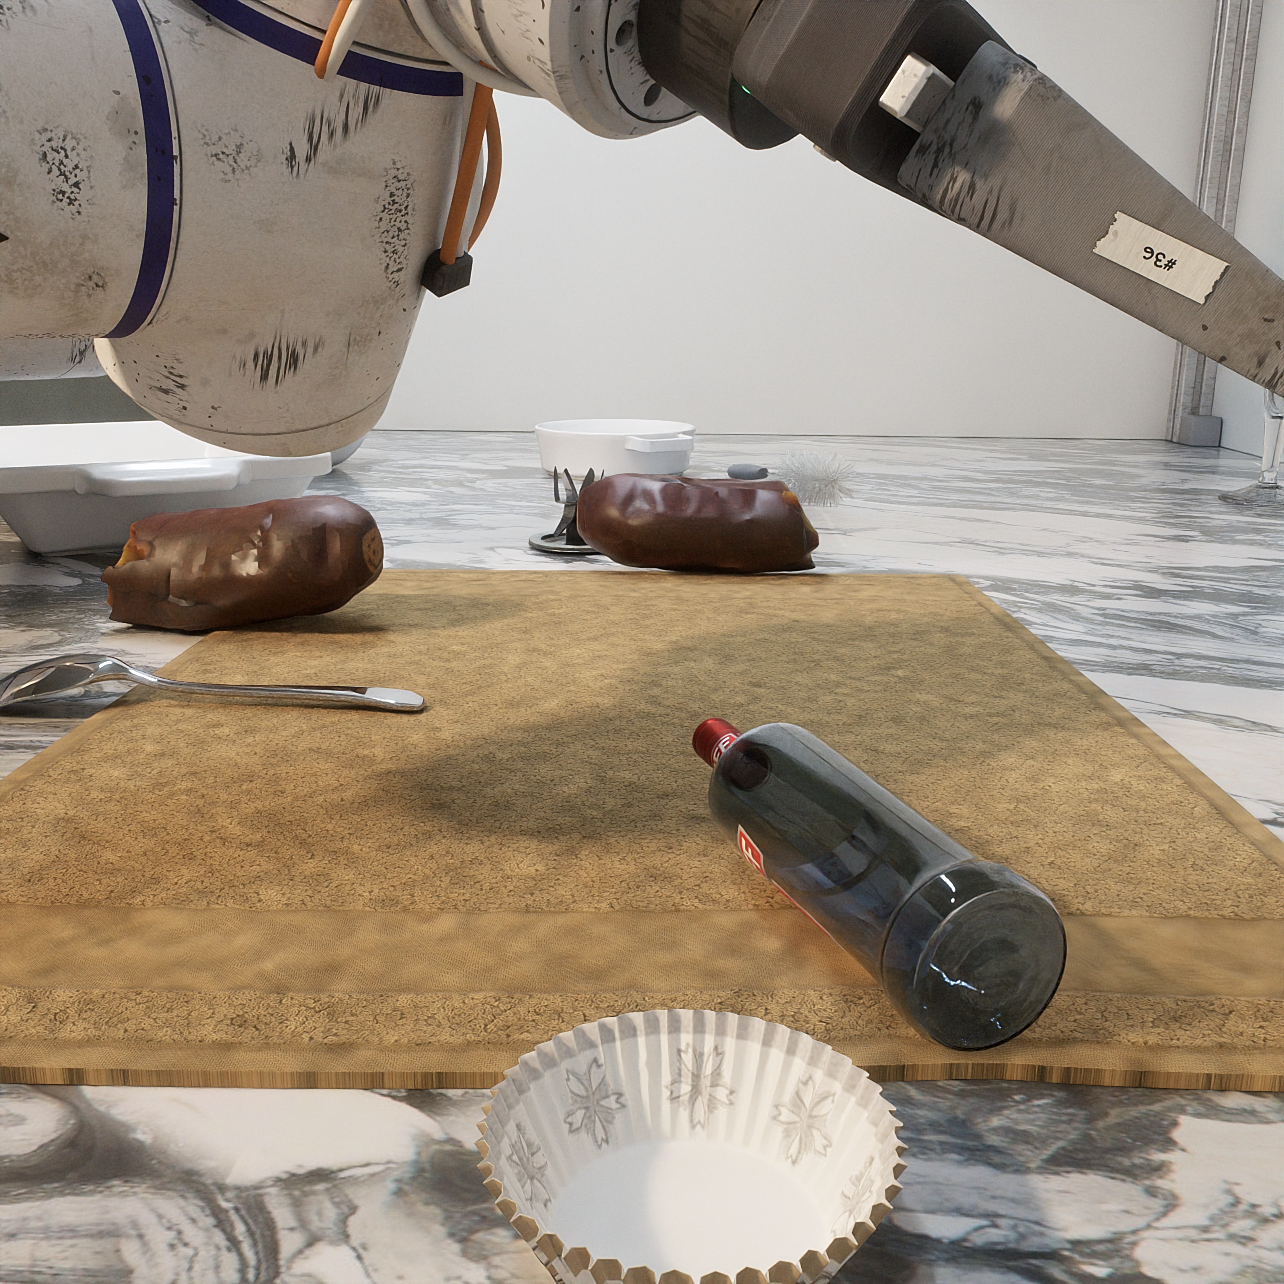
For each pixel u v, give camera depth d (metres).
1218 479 1.234
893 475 1.243
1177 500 1.093
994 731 0.474
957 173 0.225
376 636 0.603
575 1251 0.187
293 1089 0.261
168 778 0.420
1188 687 0.546
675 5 0.265
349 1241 0.218
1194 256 0.221
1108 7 1.487
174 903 0.332
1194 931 0.322
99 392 2.142
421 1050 0.267
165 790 0.409
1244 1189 0.233
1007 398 1.610
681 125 1.542
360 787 0.413
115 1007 0.283
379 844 0.370
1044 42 1.500
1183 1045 0.272
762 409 1.627
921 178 0.228
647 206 1.569
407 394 1.643
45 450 1.012
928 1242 0.219
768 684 0.531
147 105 0.312
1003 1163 0.240
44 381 2.144
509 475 1.219
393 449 1.433
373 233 0.364
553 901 0.335
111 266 0.323
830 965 0.303
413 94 0.338
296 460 0.831
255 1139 0.245
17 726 0.483
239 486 0.828
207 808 0.395
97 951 0.307
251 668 0.548
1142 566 0.806
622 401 1.633
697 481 0.745
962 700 0.511
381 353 0.404
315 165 0.342
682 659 0.568
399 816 0.390
